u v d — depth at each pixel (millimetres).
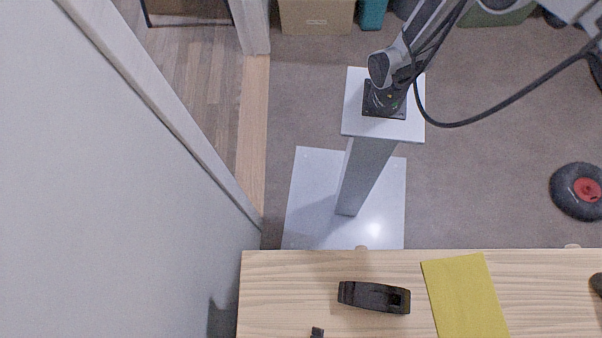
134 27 1854
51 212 286
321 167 1516
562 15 248
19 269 254
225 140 1592
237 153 1565
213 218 756
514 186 1474
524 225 1412
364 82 681
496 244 1388
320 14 1670
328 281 537
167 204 516
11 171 249
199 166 665
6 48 246
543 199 1449
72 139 312
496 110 305
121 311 389
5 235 243
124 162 399
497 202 1450
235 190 925
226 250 866
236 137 1596
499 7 277
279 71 1723
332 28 1756
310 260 549
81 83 326
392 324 513
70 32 311
